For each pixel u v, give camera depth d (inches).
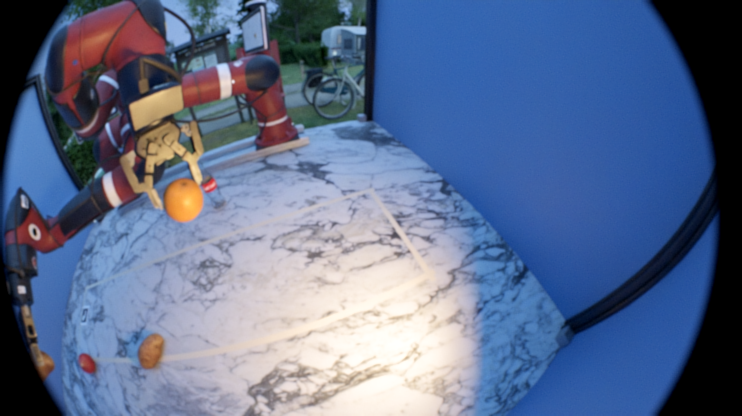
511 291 15.73
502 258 18.46
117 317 10.19
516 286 16.03
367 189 25.72
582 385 4.07
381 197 24.73
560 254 13.16
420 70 23.60
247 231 20.73
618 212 6.91
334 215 22.60
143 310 12.16
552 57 8.15
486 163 19.90
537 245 15.79
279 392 10.34
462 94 19.28
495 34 11.71
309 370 11.84
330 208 23.34
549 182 13.19
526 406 7.00
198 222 21.37
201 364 10.52
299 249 19.40
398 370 11.96
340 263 18.47
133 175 6.32
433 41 19.00
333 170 28.57
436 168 28.57
